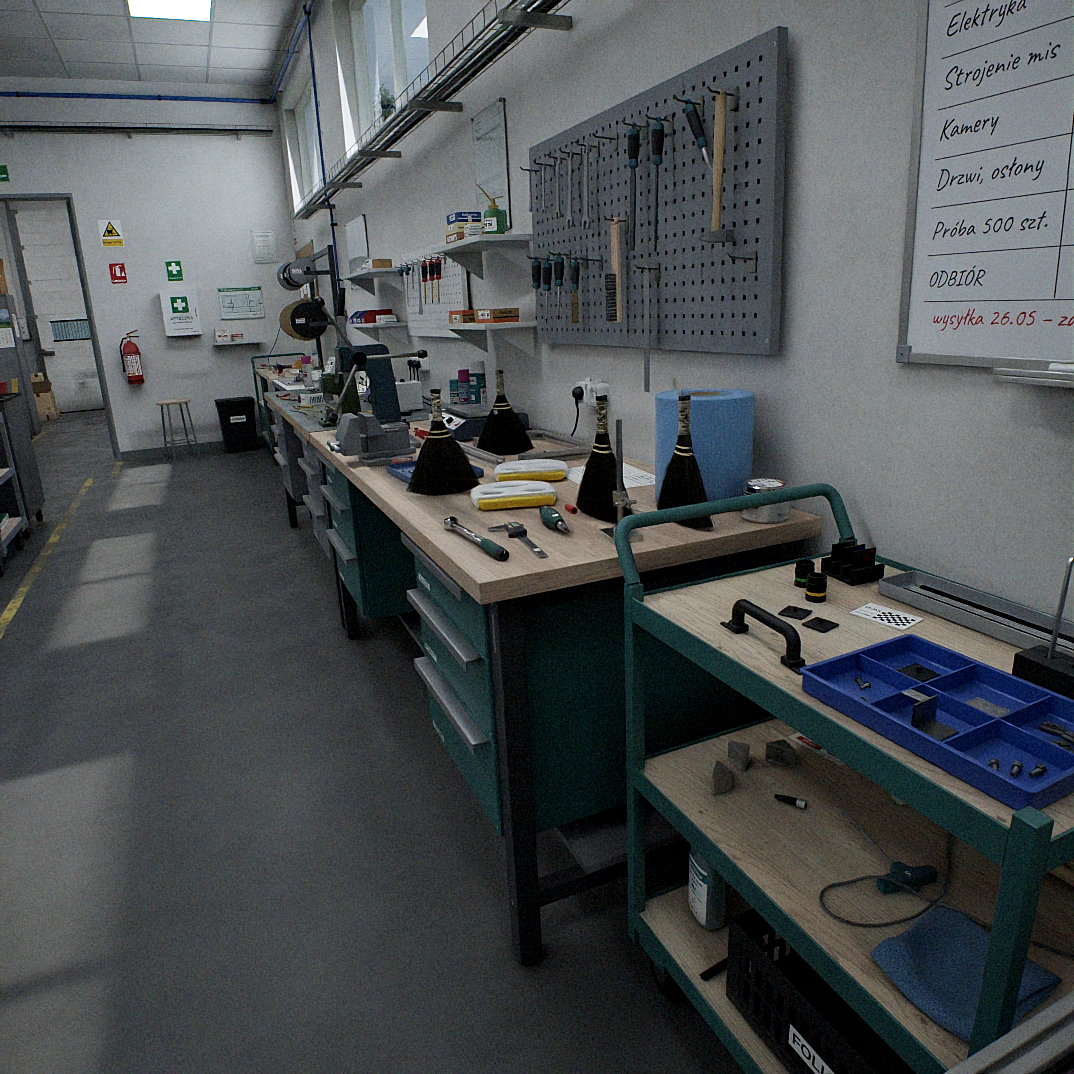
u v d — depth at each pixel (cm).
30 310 1216.4
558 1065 137.1
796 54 145.7
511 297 292.4
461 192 323.8
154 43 617.3
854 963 94.1
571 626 148.6
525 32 231.9
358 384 490.0
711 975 130.4
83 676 301.4
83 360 1264.8
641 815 139.8
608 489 158.7
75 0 522.7
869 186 135.7
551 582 134.5
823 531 160.5
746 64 152.0
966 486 127.7
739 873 109.7
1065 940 95.1
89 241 726.2
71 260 1223.1
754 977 117.5
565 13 222.1
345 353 285.7
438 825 205.0
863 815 121.4
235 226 775.1
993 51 109.8
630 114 192.2
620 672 156.2
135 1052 142.1
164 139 730.8
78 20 558.2
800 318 156.7
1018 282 112.6
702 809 125.1
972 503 127.2
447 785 222.3
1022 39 105.6
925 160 123.3
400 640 322.5
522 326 267.5
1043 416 113.7
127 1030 146.8
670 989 146.0
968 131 115.6
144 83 712.6
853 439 149.0
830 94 140.0
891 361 137.7
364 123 506.2
